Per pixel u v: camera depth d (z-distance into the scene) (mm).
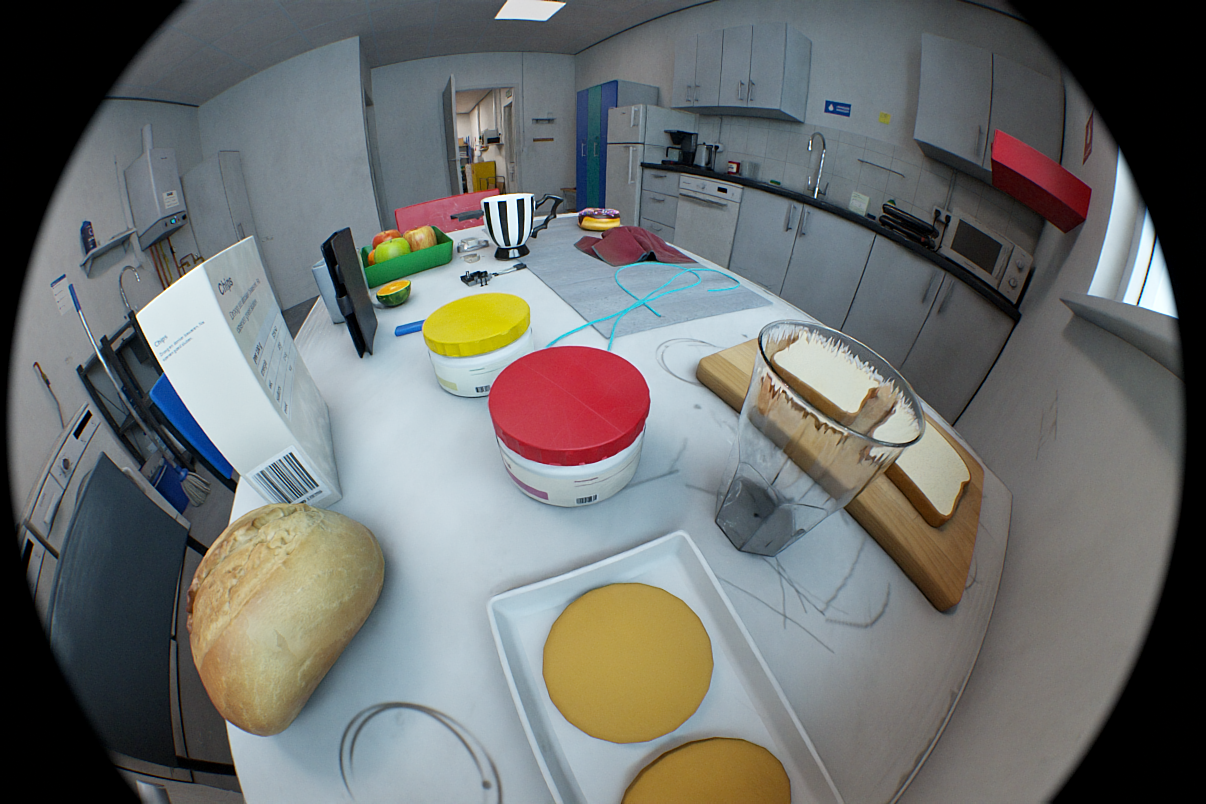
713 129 2028
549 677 117
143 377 710
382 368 303
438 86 2498
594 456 164
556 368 204
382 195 3106
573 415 175
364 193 2270
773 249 1635
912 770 55
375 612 141
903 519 164
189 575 590
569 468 173
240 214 1400
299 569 92
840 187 1430
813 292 1516
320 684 103
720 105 1574
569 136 3807
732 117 1810
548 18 1657
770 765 80
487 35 1882
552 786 79
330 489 180
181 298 62
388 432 239
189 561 631
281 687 64
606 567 156
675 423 253
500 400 182
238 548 82
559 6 1418
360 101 1587
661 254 561
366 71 1631
